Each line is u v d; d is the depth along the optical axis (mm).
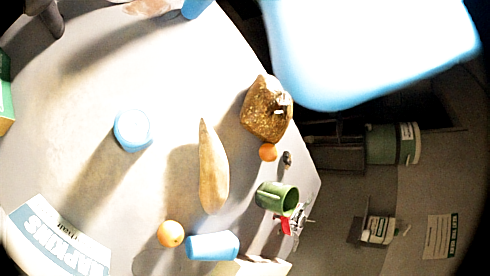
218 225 299
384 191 696
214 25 320
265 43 1621
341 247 646
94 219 145
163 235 188
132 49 203
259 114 311
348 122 2548
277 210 308
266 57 1603
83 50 139
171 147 252
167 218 232
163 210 230
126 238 175
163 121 245
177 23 258
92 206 148
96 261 98
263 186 368
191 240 226
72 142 138
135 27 201
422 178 483
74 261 61
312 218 964
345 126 2536
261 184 379
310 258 719
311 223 936
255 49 1493
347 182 987
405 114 1579
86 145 155
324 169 1195
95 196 156
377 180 797
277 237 434
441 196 270
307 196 570
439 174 358
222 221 307
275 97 315
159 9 227
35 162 80
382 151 710
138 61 213
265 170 403
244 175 355
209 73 308
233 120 343
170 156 250
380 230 465
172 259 221
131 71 206
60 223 88
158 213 223
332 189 1040
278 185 346
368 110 2140
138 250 184
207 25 307
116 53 184
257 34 1542
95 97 166
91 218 142
